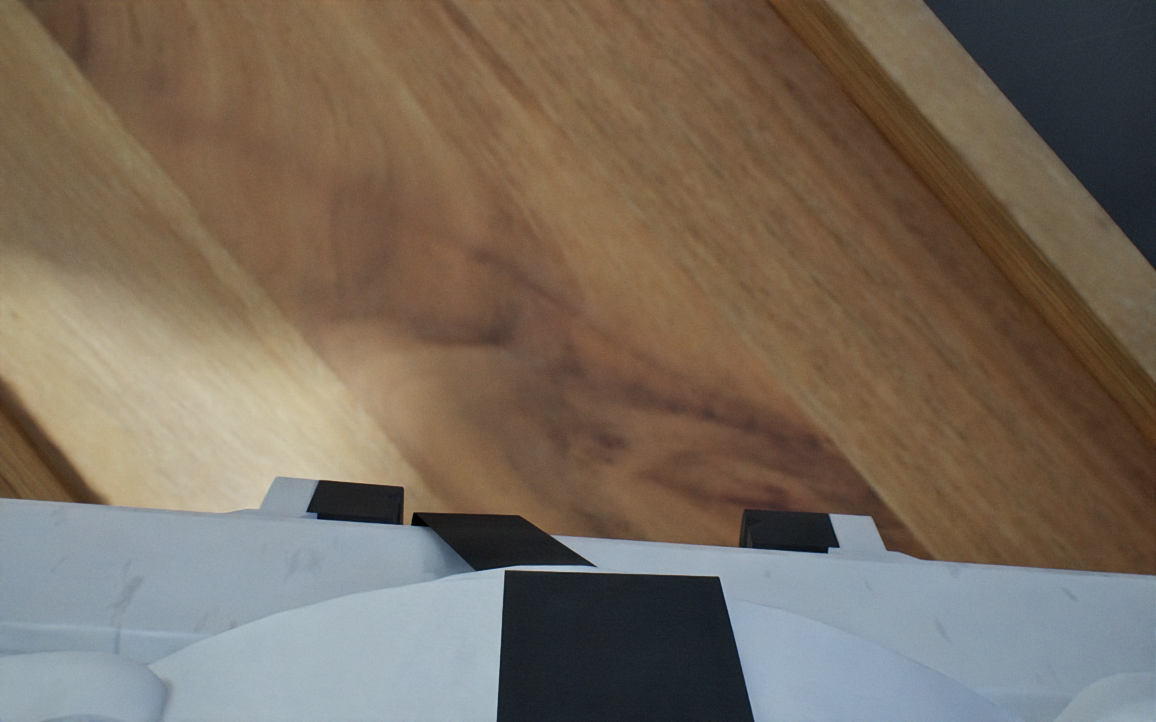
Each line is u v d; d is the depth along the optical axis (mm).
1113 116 378
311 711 108
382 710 106
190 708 113
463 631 116
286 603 200
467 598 121
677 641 114
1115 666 198
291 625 121
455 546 197
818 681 114
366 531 221
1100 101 378
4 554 207
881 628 204
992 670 195
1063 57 379
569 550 198
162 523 219
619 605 119
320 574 208
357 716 106
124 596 199
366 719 105
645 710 105
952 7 380
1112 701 160
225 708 111
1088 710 161
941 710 118
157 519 220
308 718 107
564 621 116
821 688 113
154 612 196
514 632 114
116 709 111
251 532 218
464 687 108
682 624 116
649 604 119
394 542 218
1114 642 204
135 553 210
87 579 203
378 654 113
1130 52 378
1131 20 378
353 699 108
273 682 113
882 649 123
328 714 107
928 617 207
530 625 115
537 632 114
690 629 115
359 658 113
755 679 112
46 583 201
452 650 113
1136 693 160
